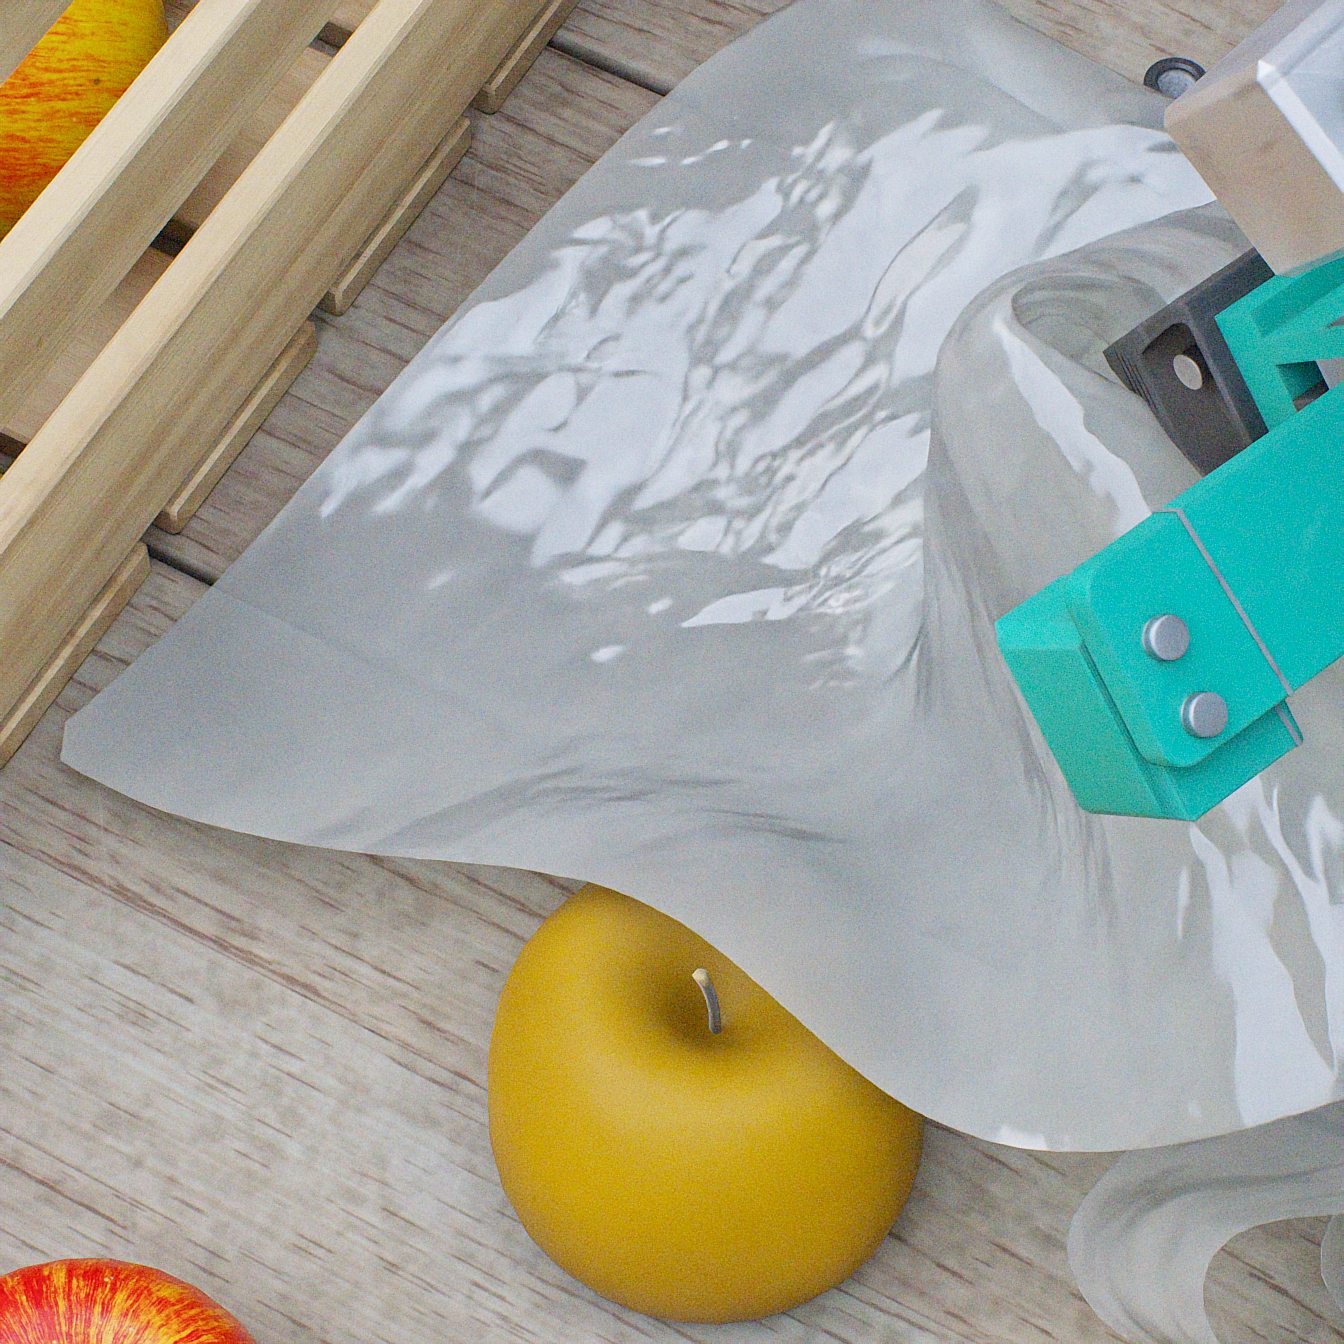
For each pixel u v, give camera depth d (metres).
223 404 0.701
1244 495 0.454
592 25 0.781
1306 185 0.417
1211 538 0.452
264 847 0.674
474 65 0.744
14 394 0.616
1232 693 0.454
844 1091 0.584
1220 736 0.453
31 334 0.612
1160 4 0.788
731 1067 0.584
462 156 0.761
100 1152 0.641
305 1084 0.649
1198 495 0.452
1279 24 0.425
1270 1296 0.633
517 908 0.669
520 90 0.771
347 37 0.770
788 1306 0.613
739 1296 0.603
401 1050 0.653
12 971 0.660
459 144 0.755
